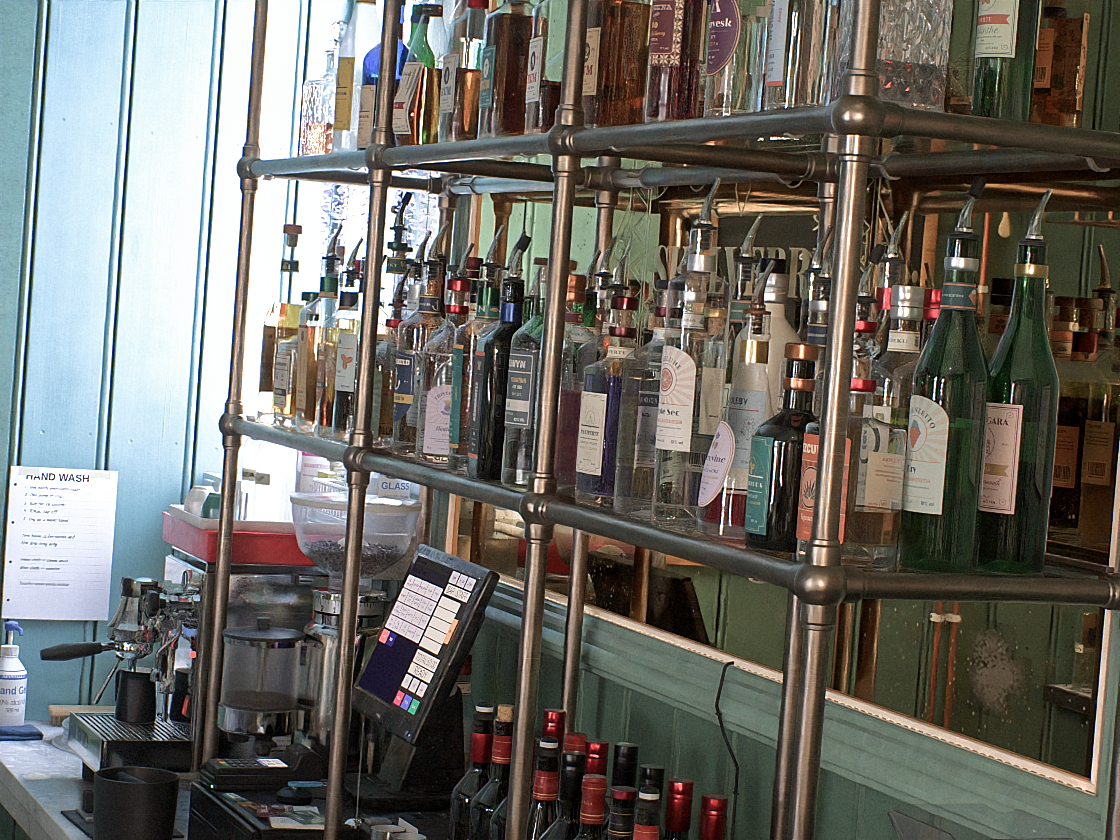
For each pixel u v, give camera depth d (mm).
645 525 2650
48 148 4872
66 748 4650
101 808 3840
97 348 4936
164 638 4257
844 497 2350
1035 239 2434
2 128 4837
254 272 5048
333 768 3568
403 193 5104
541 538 2914
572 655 3696
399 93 3664
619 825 3011
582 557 3690
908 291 2461
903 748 2894
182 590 4296
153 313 4974
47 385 4903
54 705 4913
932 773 2830
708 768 3419
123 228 4942
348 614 3558
